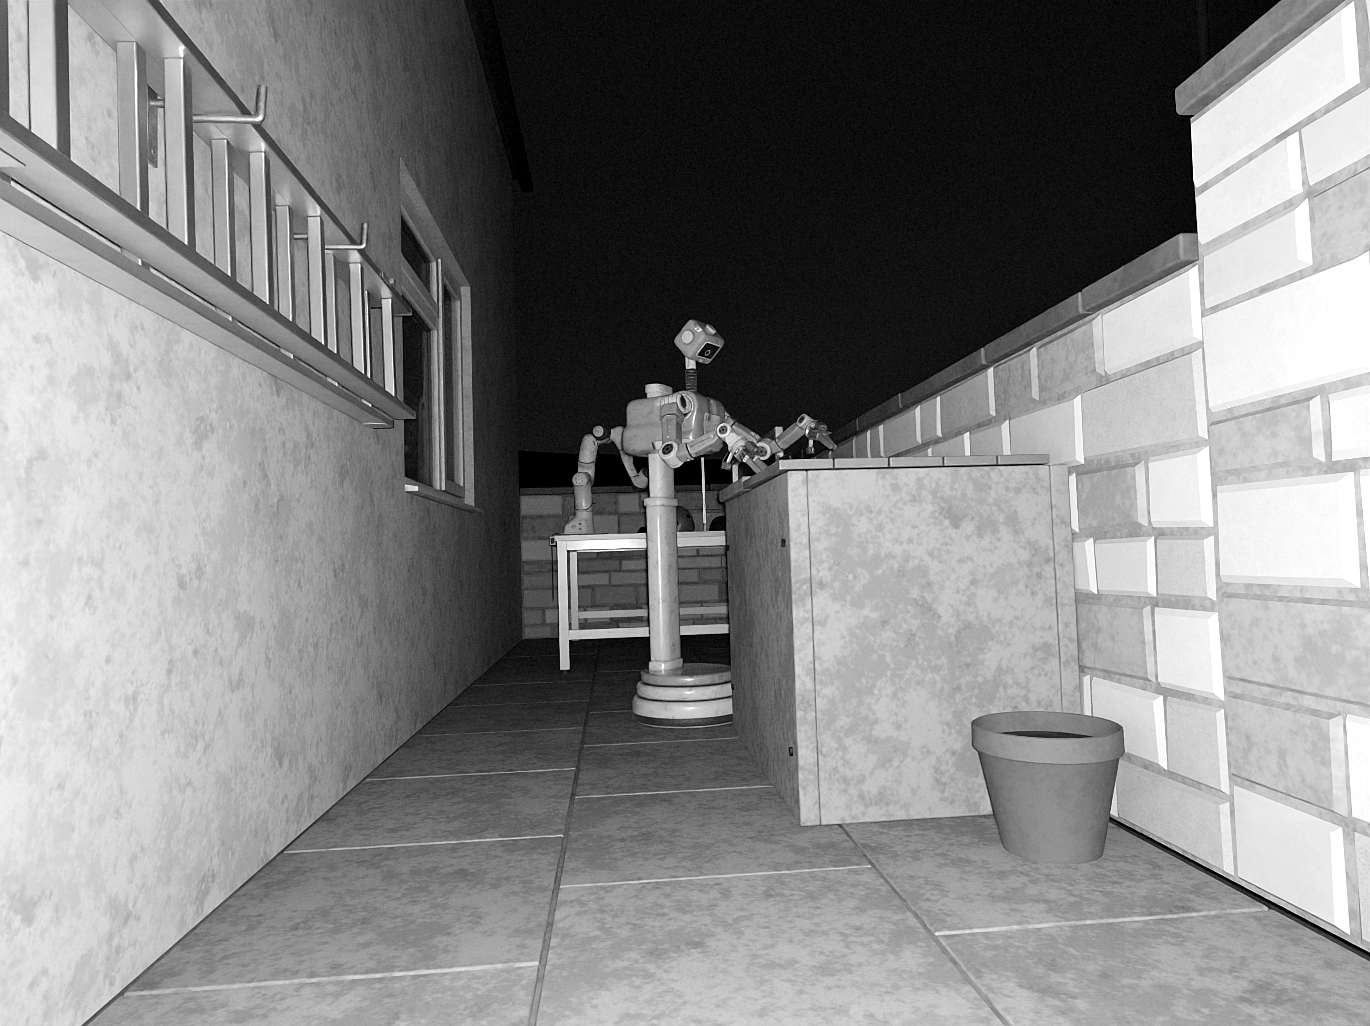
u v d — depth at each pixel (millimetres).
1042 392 2114
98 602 1218
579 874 1650
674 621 3228
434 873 1678
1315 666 1309
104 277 1173
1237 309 1450
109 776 1233
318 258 1815
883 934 1349
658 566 3186
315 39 2207
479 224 4965
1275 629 1386
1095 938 1313
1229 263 1468
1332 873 1288
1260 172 1390
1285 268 1351
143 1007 1197
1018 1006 1127
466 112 4605
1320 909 1310
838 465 1928
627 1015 1135
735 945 1328
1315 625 1305
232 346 1556
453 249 4104
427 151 3564
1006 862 1640
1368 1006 1100
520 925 1426
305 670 2016
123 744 1270
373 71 2757
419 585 3206
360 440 2505
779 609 2065
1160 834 1698
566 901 1519
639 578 6714
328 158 2285
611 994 1191
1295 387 1340
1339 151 1242
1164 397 1647
